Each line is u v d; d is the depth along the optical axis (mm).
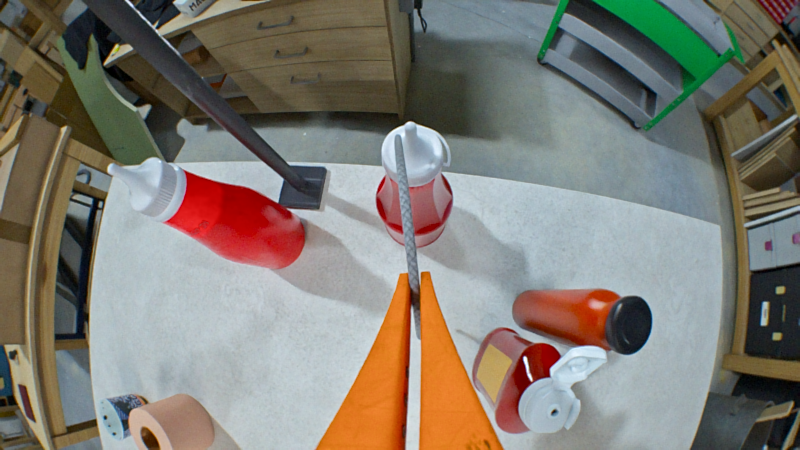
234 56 818
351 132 1240
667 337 289
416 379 331
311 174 381
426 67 1267
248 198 255
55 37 1684
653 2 473
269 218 278
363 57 825
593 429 283
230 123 207
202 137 1355
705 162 998
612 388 291
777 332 424
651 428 262
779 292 463
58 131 389
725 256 890
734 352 717
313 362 348
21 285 314
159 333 381
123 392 370
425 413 52
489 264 346
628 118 1107
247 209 248
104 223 443
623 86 1064
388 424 51
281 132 1286
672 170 1028
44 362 343
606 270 324
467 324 336
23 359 296
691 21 401
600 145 1102
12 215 283
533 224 348
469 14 1319
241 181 407
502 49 1249
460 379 59
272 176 402
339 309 357
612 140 1098
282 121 1298
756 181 731
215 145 1329
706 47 424
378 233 369
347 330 351
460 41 1282
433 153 179
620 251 325
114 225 436
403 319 84
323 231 377
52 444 262
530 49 1235
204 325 374
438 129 1197
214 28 665
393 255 362
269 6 587
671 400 264
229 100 1258
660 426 258
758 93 956
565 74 1187
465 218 360
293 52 812
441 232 346
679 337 284
